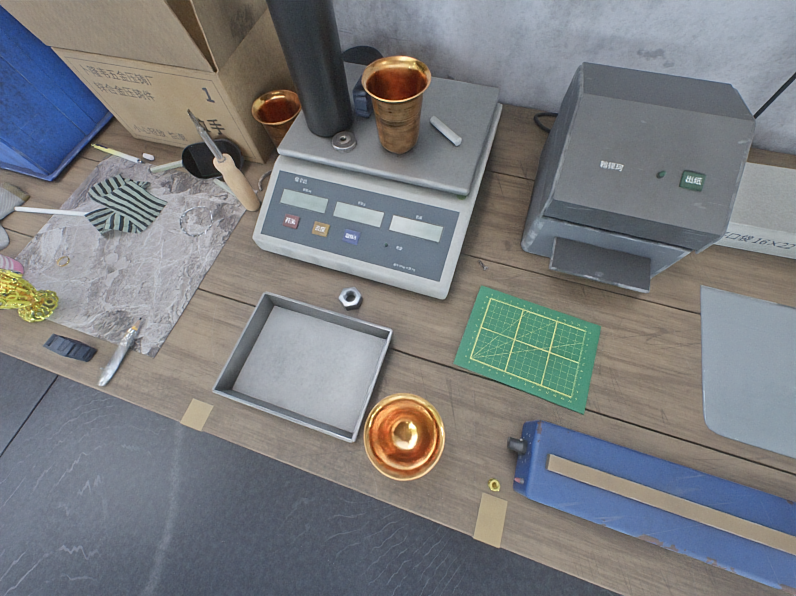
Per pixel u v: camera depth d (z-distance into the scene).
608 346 0.448
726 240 0.488
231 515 1.127
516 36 0.549
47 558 1.100
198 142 0.602
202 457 1.203
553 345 0.447
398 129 0.410
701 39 0.481
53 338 0.444
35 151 0.572
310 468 0.404
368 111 0.486
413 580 1.036
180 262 0.527
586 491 0.331
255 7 0.485
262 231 0.490
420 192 0.461
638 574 0.350
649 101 0.388
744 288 0.473
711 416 0.408
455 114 0.488
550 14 0.510
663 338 0.449
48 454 1.229
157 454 1.213
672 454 0.393
